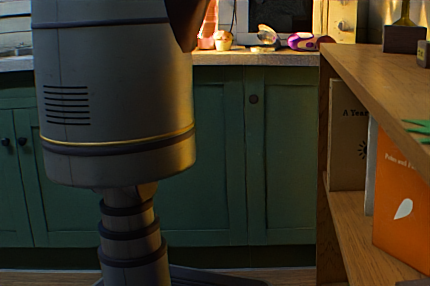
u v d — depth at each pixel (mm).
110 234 1086
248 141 1862
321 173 1218
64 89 876
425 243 754
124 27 872
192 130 1097
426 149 319
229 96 1793
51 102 893
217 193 1914
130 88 915
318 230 1267
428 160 312
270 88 1821
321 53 1090
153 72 940
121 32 872
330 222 1266
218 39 1753
